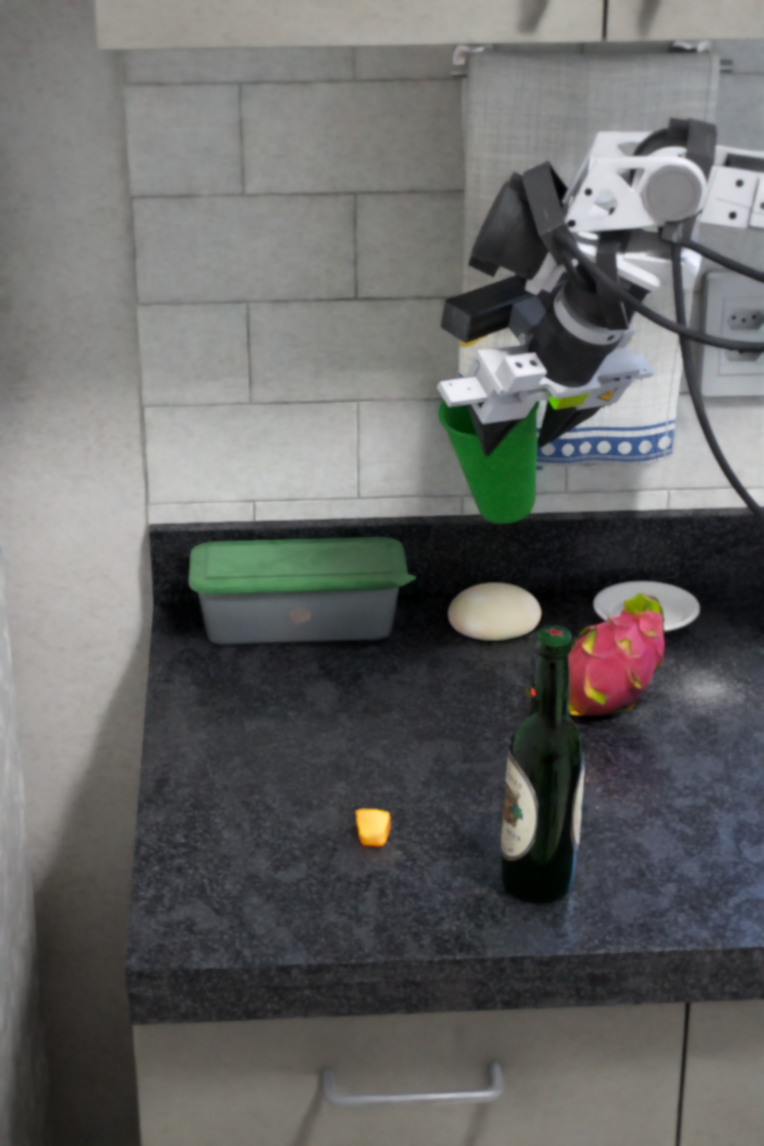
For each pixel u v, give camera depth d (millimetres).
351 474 2032
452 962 1560
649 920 1600
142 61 1847
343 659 1965
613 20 1534
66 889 2228
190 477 2023
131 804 2187
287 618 2039
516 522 2046
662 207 1536
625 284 1567
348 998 1569
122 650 2107
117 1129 2374
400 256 1939
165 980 1551
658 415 1941
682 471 2053
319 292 1950
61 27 1835
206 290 1942
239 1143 1653
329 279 1945
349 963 1555
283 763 1802
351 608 2057
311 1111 1643
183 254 1926
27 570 2062
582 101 1812
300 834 1705
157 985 1553
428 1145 1665
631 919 1601
